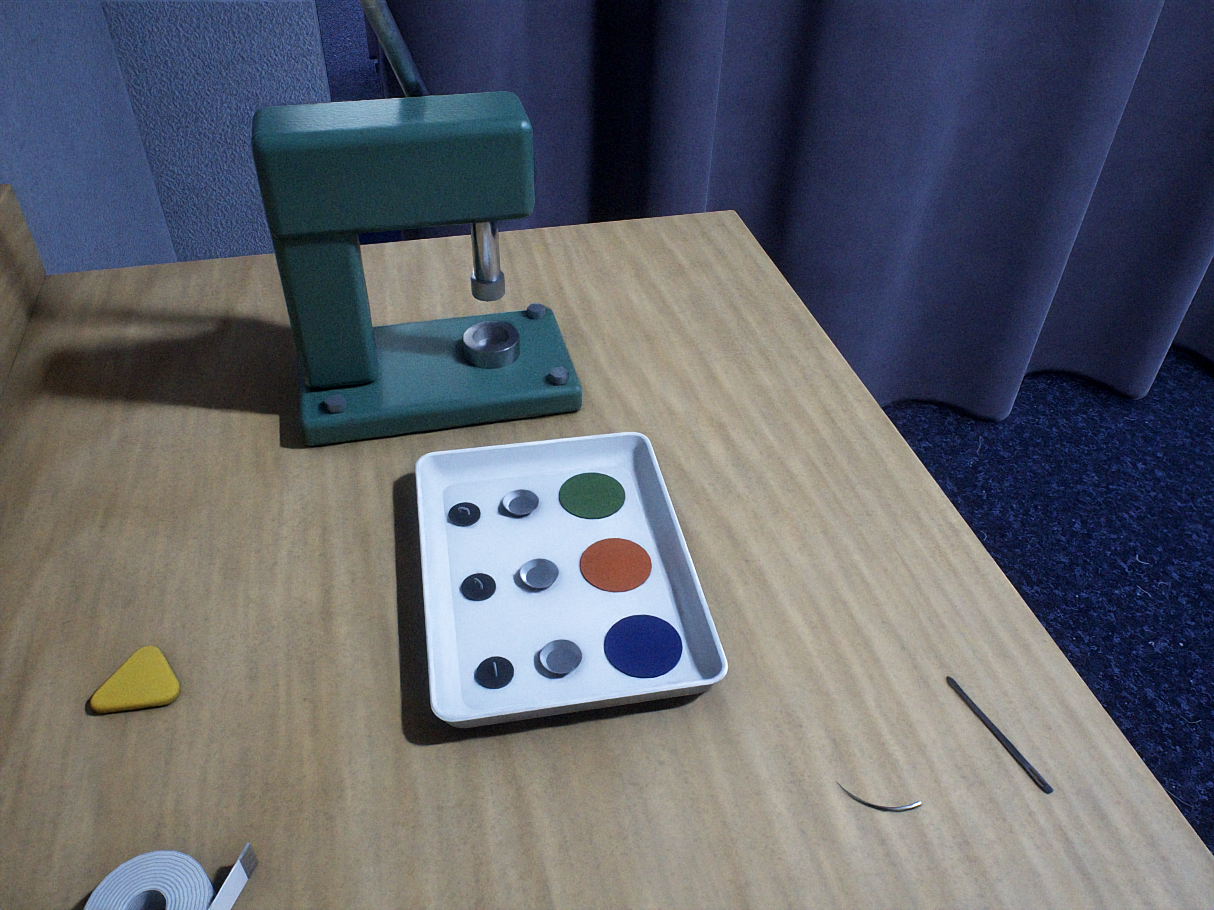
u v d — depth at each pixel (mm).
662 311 778
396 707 491
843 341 1833
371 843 436
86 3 1124
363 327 626
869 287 1771
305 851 433
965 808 456
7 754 465
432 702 470
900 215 1695
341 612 536
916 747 480
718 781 464
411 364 677
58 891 416
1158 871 435
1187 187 1823
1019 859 438
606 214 1643
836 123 1556
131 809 446
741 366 723
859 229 1677
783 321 771
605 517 592
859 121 1551
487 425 663
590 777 464
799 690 504
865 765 472
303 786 456
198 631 524
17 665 504
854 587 559
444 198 578
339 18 4009
